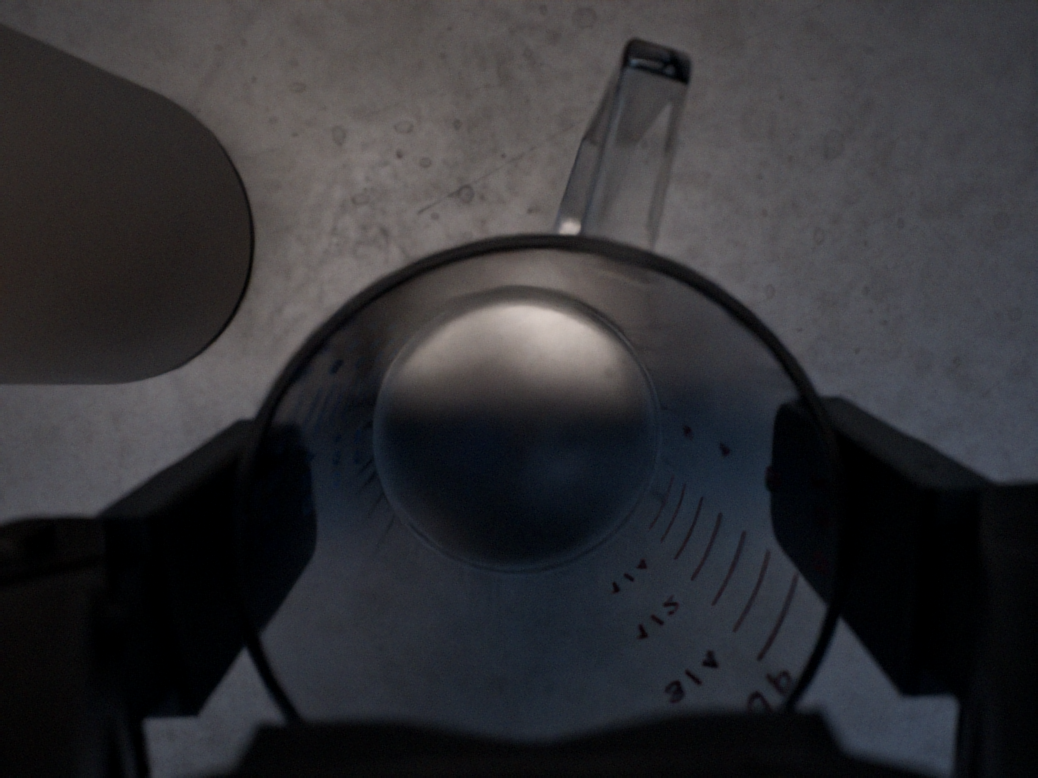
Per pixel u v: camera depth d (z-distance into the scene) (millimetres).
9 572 54
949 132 153
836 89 151
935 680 69
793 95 151
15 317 91
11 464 151
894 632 70
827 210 154
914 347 158
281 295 150
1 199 81
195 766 160
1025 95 153
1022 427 161
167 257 116
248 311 150
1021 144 154
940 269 156
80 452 151
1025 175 155
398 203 149
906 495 67
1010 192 155
